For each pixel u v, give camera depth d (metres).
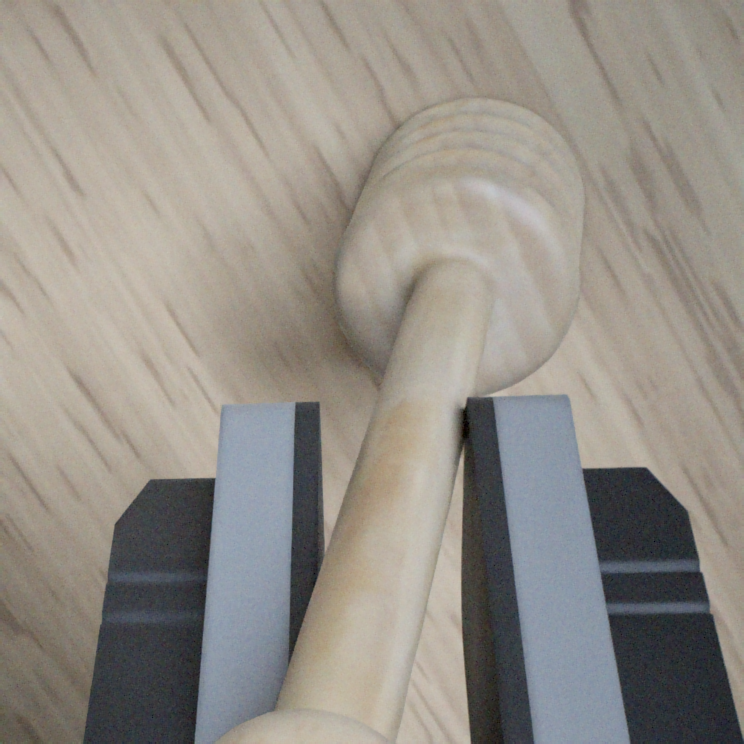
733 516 0.188
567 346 0.183
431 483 0.118
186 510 0.127
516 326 0.156
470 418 0.126
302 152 0.180
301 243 0.184
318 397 0.191
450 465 0.123
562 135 0.174
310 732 0.086
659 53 0.169
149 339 0.192
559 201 0.158
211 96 0.179
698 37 0.167
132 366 0.194
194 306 0.189
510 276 0.154
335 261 0.158
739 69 0.168
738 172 0.172
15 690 0.217
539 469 0.120
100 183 0.185
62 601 0.210
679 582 0.117
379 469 0.118
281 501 0.120
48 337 0.194
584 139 0.174
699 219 0.175
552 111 0.173
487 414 0.126
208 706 0.106
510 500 0.118
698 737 0.106
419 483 0.117
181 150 0.182
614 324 0.181
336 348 0.188
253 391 0.193
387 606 0.103
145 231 0.187
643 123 0.172
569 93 0.172
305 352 0.189
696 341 0.181
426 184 0.153
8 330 0.195
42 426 0.200
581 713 0.103
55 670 0.214
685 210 0.175
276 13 0.174
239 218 0.184
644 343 0.182
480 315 0.146
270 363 0.191
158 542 0.124
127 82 0.180
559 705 0.103
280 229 0.184
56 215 0.188
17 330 0.195
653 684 0.110
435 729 0.208
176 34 0.177
